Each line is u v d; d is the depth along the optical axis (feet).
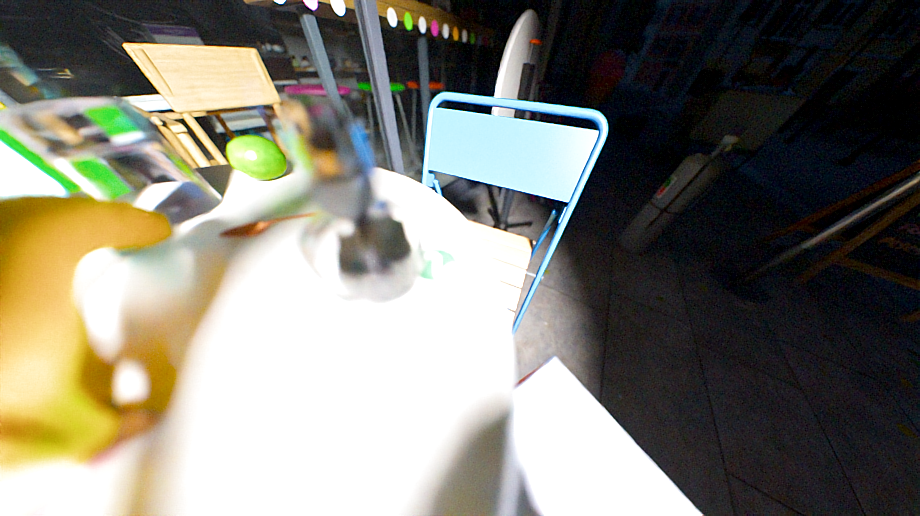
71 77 8.639
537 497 0.458
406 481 0.268
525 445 0.525
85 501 0.228
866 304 3.616
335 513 0.243
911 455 1.992
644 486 0.476
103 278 0.468
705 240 4.899
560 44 7.122
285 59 5.743
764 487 1.832
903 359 2.821
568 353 2.726
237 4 19.620
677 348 2.844
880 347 2.960
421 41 3.388
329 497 0.252
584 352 2.746
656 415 2.249
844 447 2.055
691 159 3.199
